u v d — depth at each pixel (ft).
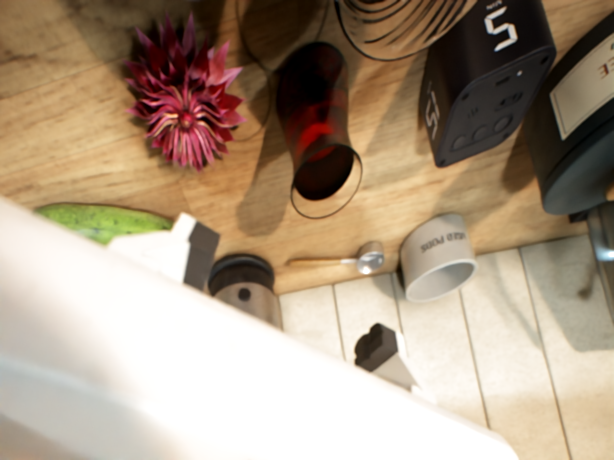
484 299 1.398
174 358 0.194
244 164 0.890
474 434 0.326
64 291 0.179
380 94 0.754
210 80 0.662
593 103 0.673
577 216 1.068
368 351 0.413
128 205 0.981
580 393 1.291
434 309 1.431
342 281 1.525
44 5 0.560
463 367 1.380
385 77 0.722
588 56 0.677
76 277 0.186
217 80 0.662
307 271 1.415
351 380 0.268
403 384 0.386
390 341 0.391
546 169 0.785
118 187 0.918
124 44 0.621
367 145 0.874
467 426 0.327
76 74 0.658
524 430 1.311
